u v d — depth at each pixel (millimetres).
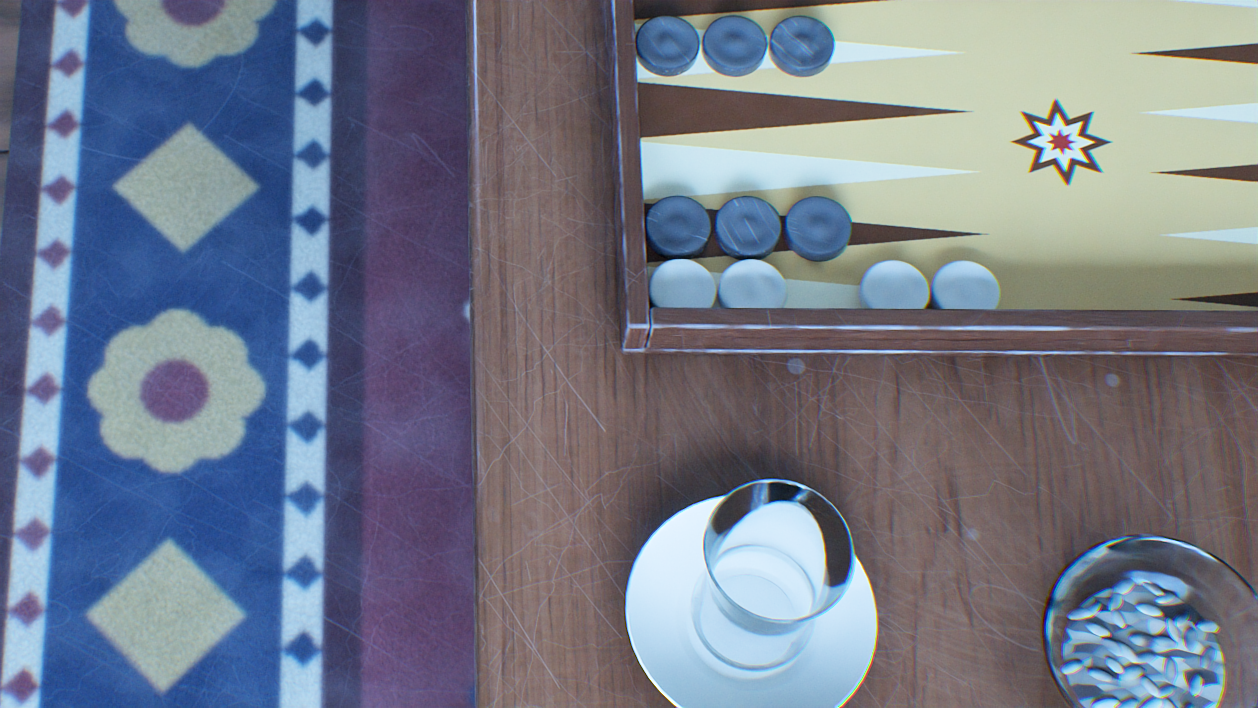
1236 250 1131
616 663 1047
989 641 1050
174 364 1608
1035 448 1092
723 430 1097
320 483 1568
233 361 1609
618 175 1128
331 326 1621
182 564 1543
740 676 1039
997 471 1087
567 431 1097
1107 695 1020
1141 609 1036
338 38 1727
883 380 1108
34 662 1516
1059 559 1067
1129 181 1149
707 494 1083
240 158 1681
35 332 1624
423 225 1655
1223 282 1123
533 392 1106
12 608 1534
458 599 1531
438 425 1587
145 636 1521
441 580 1537
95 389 1600
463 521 1555
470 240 1149
